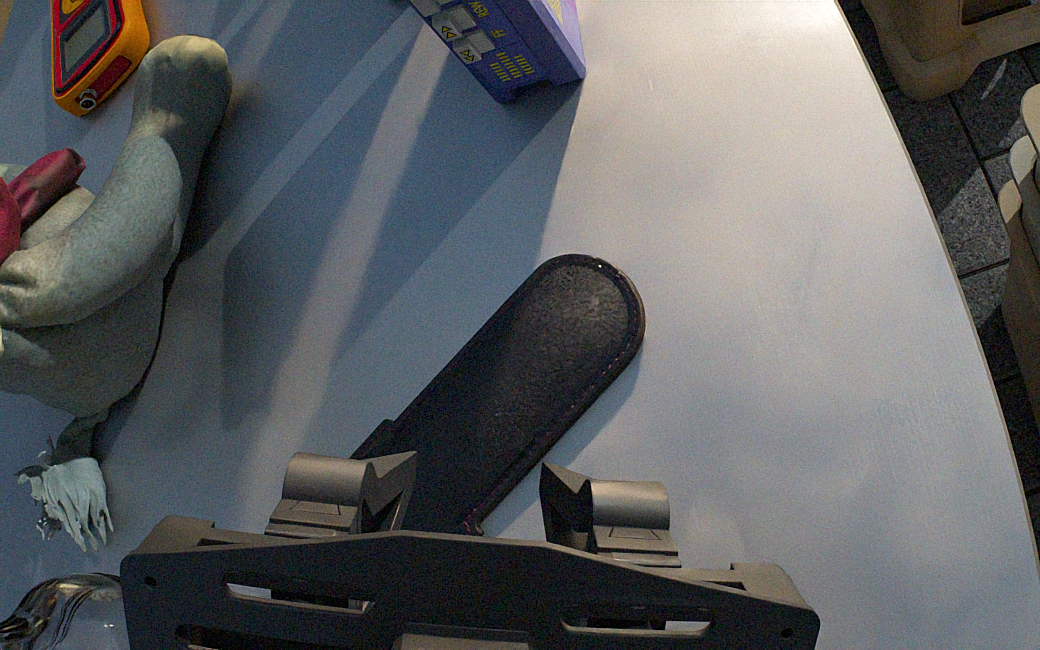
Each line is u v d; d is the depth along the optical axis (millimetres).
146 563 162
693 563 294
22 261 335
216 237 421
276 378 382
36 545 421
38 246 345
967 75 791
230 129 439
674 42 353
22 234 360
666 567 190
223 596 164
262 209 413
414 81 399
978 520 261
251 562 163
